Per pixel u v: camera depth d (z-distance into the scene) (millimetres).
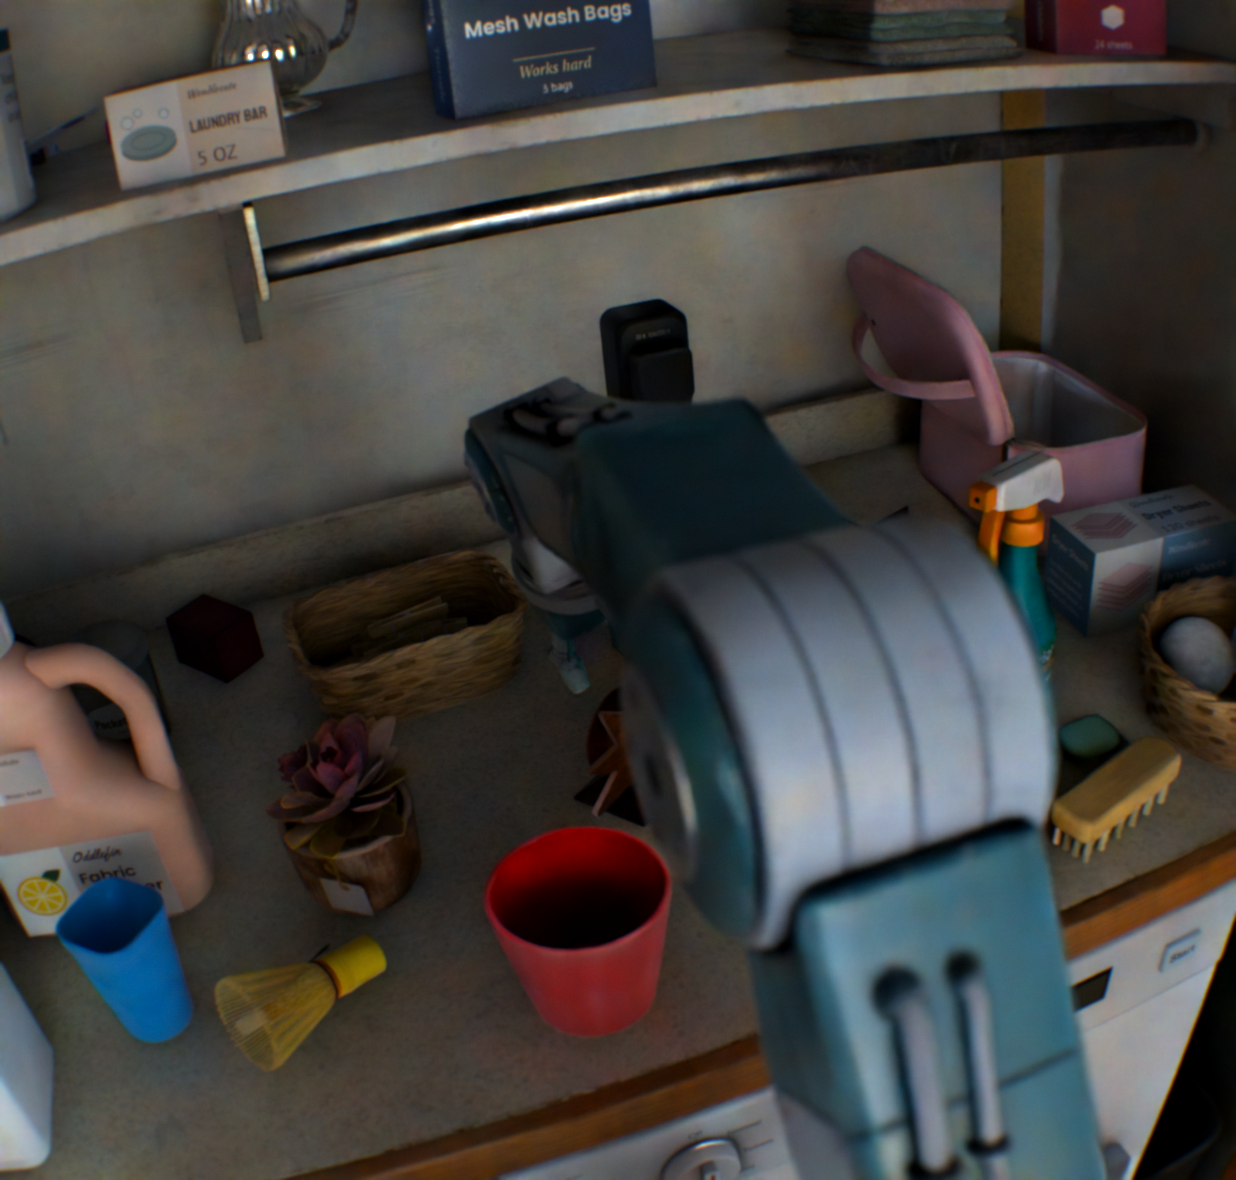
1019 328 1396
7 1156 625
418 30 1067
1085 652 1013
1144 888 771
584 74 800
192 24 993
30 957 805
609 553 393
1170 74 891
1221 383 1089
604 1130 683
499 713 1024
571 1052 713
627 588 384
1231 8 907
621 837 741
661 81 851
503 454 571
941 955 272
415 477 1278
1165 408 1181
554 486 461
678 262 1265
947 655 276
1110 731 888
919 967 270
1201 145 1000
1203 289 1076
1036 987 274
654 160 1204
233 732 1033
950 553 293
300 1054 724
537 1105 680
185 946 812
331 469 1242
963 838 281
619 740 869
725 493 361
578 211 859
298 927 824
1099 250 1212
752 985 326
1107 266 1208
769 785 264
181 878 825
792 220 1284
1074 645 1024
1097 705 949
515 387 1269
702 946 780
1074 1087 271
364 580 1095
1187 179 1049
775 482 364
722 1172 757
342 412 1218
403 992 766
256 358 1162
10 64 692
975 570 288
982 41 865
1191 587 964
